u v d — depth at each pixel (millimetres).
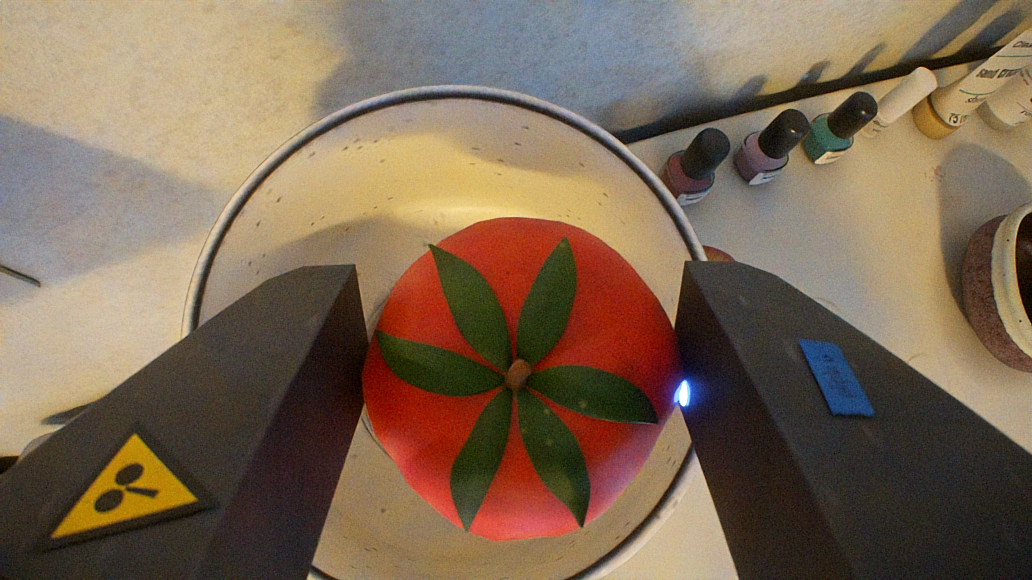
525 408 84
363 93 256
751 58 345
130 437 60
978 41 424
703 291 87
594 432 83
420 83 264
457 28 234
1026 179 393
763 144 338
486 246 91
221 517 51
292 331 80
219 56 199
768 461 62
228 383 69
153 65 189
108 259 310
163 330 460
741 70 357
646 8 261
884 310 355
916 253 367
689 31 293
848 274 360
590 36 271
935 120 376
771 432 62
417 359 84
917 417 60
